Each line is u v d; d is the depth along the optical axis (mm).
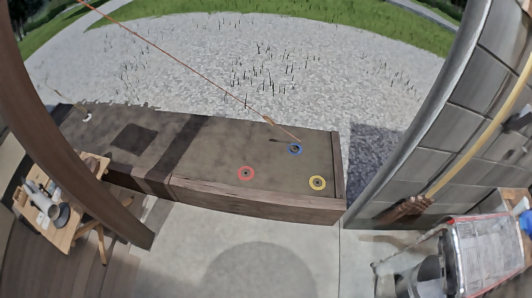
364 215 1011
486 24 256
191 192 1076
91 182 578
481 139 452
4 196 678
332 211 1035
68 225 620
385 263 1030
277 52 2571
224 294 905
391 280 954
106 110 1447
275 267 1026
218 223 1172
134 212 1134
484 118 451
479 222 511
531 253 367
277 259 1056
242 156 1235
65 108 1455
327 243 1126
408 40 4075
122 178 1130
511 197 638
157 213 1165
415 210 831
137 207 1160
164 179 1069
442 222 596
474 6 275
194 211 1206
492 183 696
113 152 1177
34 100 299
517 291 553
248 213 1172
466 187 742
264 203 1045
